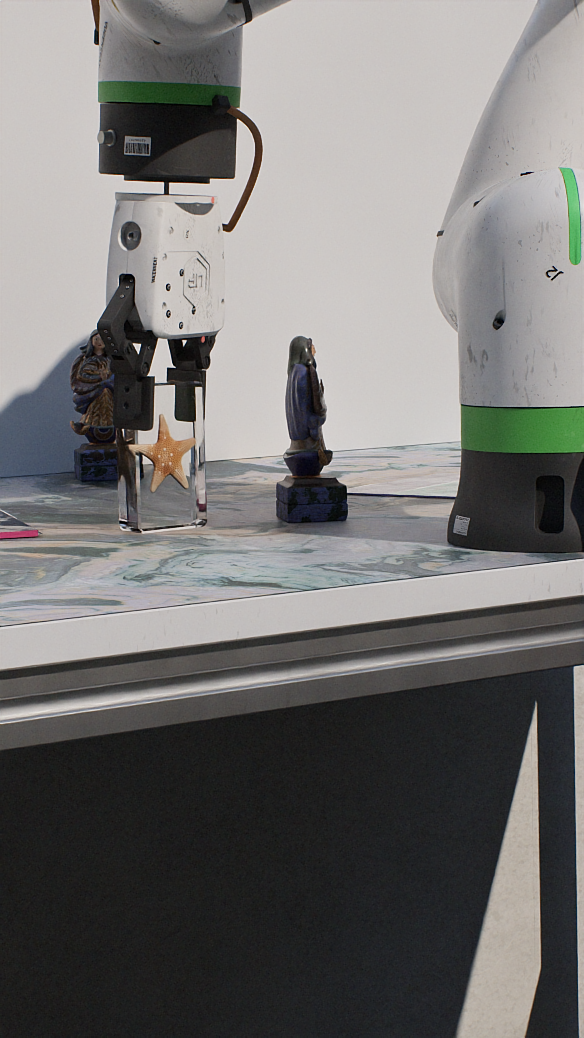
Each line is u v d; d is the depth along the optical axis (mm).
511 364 1539
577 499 1535
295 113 2368
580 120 1703
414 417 2479
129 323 1693
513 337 1536
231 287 2342
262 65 2342
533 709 2716
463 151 2488
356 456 2358
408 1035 2645
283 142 2363
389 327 2452
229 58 1658
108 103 1663
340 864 2572
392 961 2624
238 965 2503
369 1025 2611
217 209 1719
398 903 2622
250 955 2511
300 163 2376
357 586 1408
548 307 1525
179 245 1672
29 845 2346
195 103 1644
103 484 2121
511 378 1540
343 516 1761
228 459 2355
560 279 1522
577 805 2767
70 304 2244
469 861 2677
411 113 2447
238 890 2496
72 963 2385
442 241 1681
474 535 1562
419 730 2622
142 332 1679
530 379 1534
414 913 2637
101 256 2258
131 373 1676
